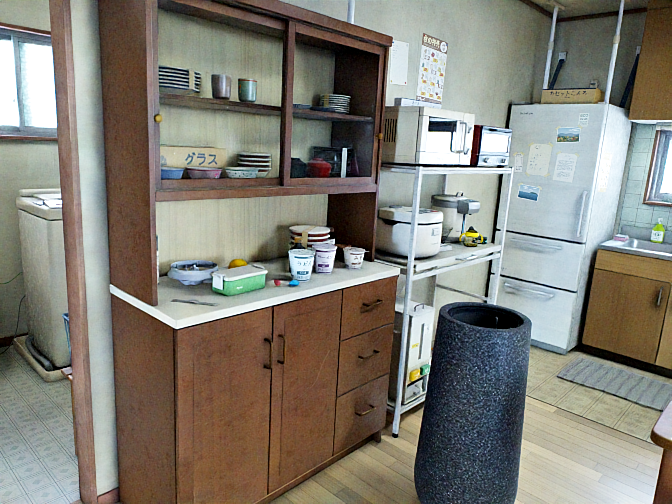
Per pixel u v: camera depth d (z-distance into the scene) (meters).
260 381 1.690
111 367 1.767
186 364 1.462
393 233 2.338
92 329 1.692
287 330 1.736
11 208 3.034
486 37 3.171
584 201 3.257
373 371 2.167
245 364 1.625
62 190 1.627
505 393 1.644
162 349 1.490
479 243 2.827
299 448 1.902
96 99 1.565
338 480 2.070
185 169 1.723
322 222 2.385
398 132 2.212
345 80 2.220
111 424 1.808
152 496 1.668
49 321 2.783
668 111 3.161
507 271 3.678
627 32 3.579
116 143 1.539
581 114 3.207
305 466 1.951
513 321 1.780
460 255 2.515
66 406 2.507
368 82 2.133
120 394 1.754
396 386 2.439
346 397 2.061
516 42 3.469
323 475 2.096
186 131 1.790
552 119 3.333
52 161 3.148
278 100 2.061
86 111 1.551
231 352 1.574
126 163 1.508
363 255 2.096
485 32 3.152
